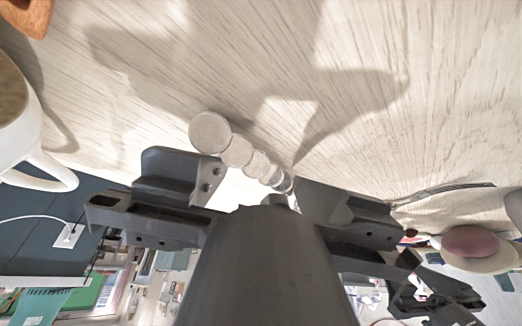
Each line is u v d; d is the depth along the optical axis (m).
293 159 0.167
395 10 0.073
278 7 0.073
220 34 0.082
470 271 0.315
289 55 0.089
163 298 4.822
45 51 0.091
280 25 0.078
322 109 0.116
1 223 0.721
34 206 0.799
